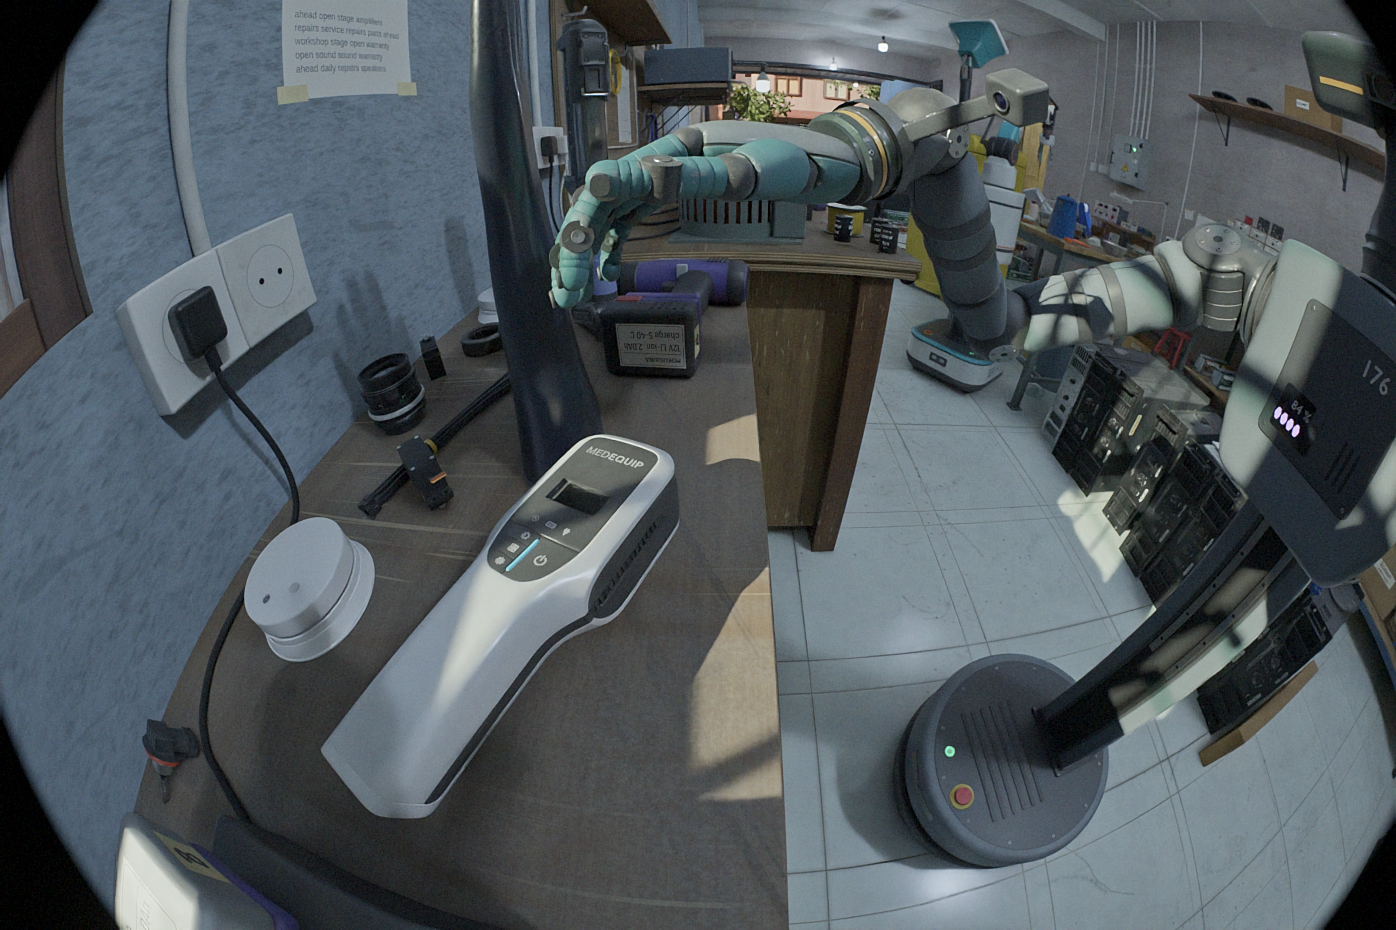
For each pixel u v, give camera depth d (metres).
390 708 0.117
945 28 3.806
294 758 0.126
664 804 0.147
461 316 0.591
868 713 0.883
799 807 0.724
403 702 0.120
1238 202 1.420
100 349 0.083
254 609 0.159
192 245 0.145
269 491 0.263
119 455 0.107
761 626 0.217
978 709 0.672
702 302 0.471
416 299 0.476
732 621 0.220
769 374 0.962
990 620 1.048
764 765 0.161
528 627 0.159
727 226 0.770
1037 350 0.382
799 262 0.742
